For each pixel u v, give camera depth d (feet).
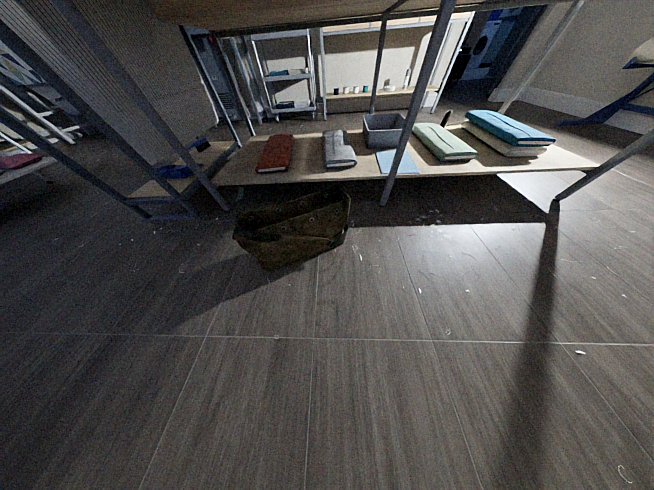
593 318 1.723
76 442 1.372
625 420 1.270
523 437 1.247
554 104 6.174
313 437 1.310
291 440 1.307
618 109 4.771
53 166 5.554
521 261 2.201
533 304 1.847
